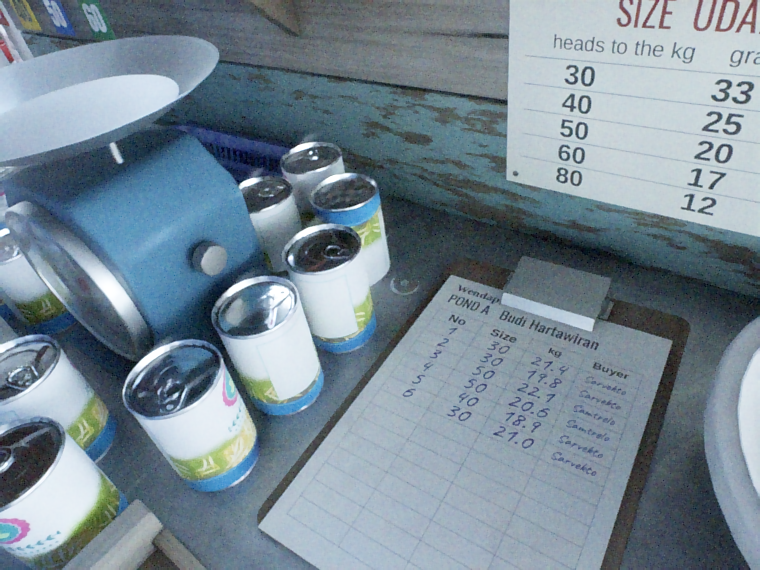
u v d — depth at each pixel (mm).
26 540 332
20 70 461
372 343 504
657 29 403
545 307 491
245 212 461
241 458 404
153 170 412
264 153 753
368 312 492
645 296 504
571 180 522
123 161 415
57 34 949
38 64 468
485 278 546
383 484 390
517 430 408
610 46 429
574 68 456
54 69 468
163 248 405
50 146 369
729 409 323
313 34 604
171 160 422
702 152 436
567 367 446
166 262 411
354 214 506
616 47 427
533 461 388
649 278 521
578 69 454
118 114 399
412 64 551
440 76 540
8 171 676
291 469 411
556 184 534
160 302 417
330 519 375
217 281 458
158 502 409
